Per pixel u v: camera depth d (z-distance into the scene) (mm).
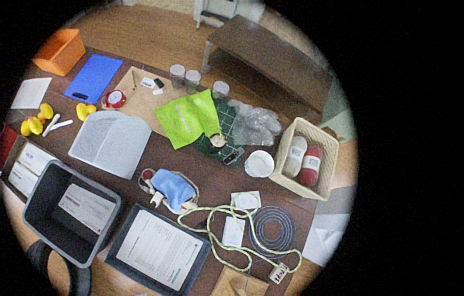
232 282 555
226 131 740
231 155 685
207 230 635
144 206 632
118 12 2064
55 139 730
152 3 2117
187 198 547
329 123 1428
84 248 556
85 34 1941
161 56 1807
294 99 1491
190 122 711
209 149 678
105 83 807
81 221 630
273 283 579
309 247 1094
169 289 574
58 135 735
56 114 765
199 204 661
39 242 897
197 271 557
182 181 588
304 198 667
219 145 622
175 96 784
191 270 593
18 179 660
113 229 611
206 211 654
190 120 709
